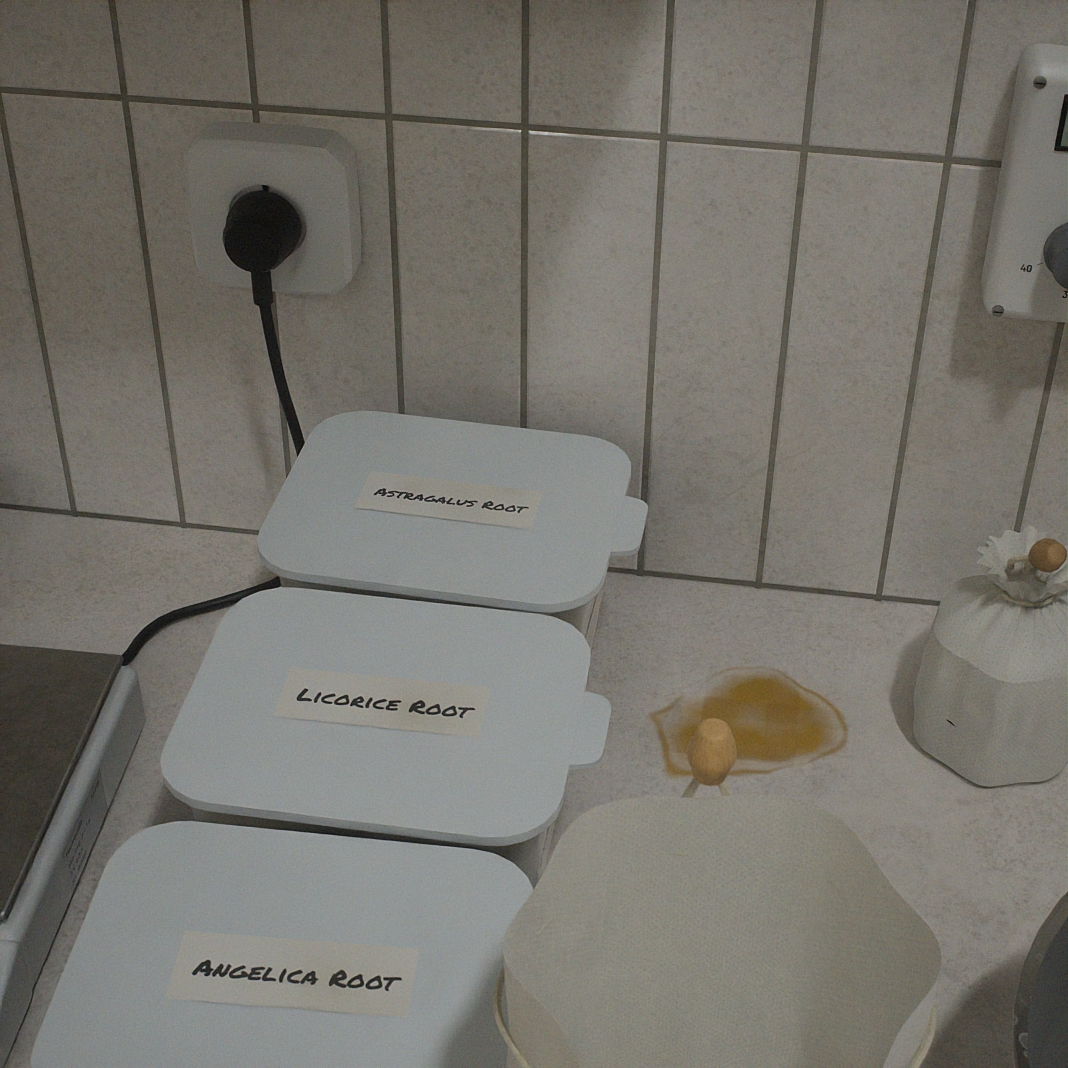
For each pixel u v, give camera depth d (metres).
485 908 0.693
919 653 0.980
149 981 0.664
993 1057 0.771
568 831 0.569
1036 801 0.893
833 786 0.900
